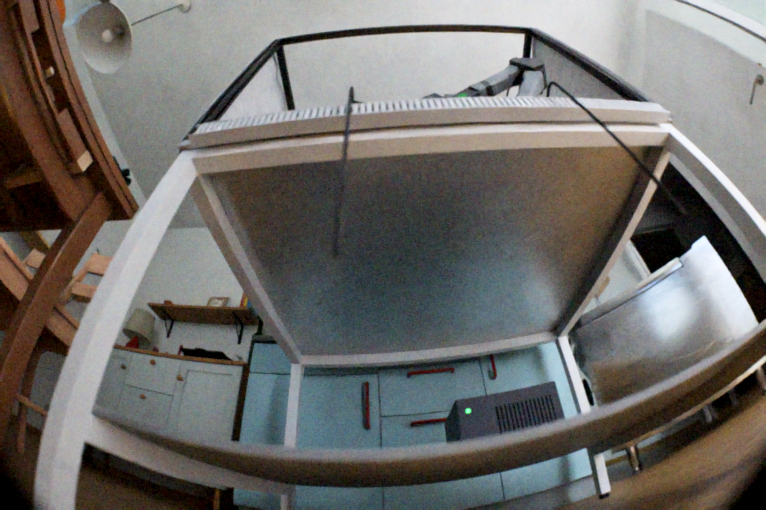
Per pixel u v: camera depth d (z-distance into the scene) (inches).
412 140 23.01
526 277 36.90
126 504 21.00
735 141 41.09
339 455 9.61
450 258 33.72
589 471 33.77
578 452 36.82
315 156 23.53
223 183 26.57
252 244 31.43
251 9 72.25
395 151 23.54
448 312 40.73
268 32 76.67
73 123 19.56
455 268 34.85
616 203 29.89
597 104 22.93
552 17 74.82
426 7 74.55
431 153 25.58
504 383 48.78
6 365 10.51
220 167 23.69
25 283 17.33
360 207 28.83
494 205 29.28
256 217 29.16
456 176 27.07
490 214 29.98
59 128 18.13
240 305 85.35
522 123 23.52
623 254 93.65
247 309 81.34
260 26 75.42
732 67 36.35
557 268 36.27
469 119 22.85
